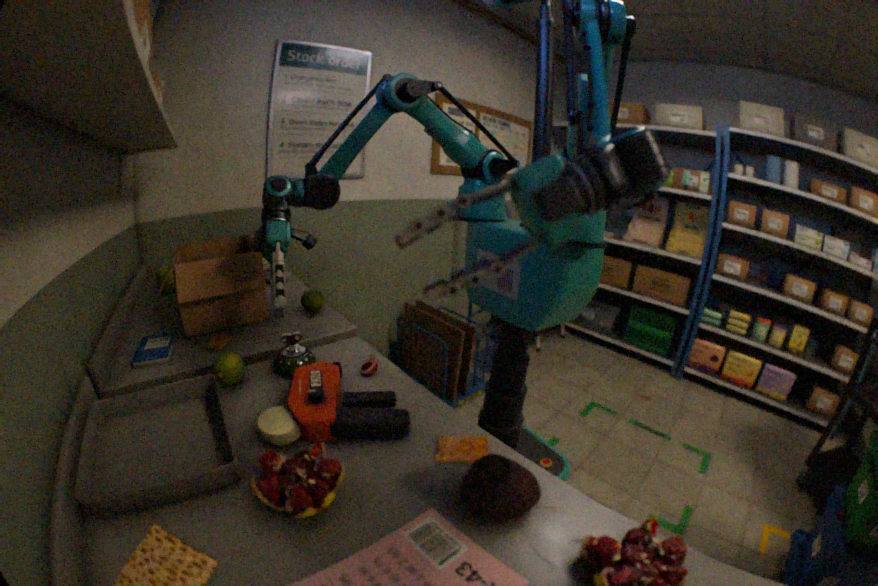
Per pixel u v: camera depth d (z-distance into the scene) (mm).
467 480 332
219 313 701
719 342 1998
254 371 574
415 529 309
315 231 1641
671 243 2214
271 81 1220
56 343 259
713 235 2185
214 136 1134
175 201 1098
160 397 402
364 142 743
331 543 275
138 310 750
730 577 178
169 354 556
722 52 1513
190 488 269
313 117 1426
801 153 1267
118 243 721
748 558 668
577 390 2089
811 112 1204
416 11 1560
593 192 293
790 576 385
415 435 467
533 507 344
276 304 540
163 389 406
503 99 2269
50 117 177
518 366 985
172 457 319
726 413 1698
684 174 1945
